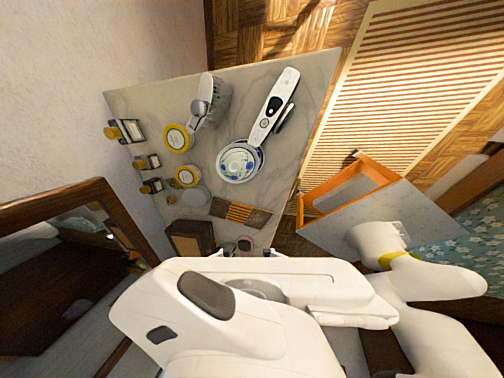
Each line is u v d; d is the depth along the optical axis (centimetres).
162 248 83.1
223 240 71.6
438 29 55.9
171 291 6.1
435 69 62.2
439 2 52.4
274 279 14.4
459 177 85.7
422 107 70.4
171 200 57.8
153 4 45.3
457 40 56.5
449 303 166.2
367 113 76.6
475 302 154.5
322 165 99.3
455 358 29.0
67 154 37.1
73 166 38.8
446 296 36.0
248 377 5.3
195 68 68.2
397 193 50.6
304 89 28.4
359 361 193.5
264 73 28.3
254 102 31.7
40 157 33.2
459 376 27.2
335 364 6.7
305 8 60.2
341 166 96.8
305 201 102.2
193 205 53.2
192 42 62.5
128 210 57.0
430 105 69.4
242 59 74.7
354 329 222.5
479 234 63.1
